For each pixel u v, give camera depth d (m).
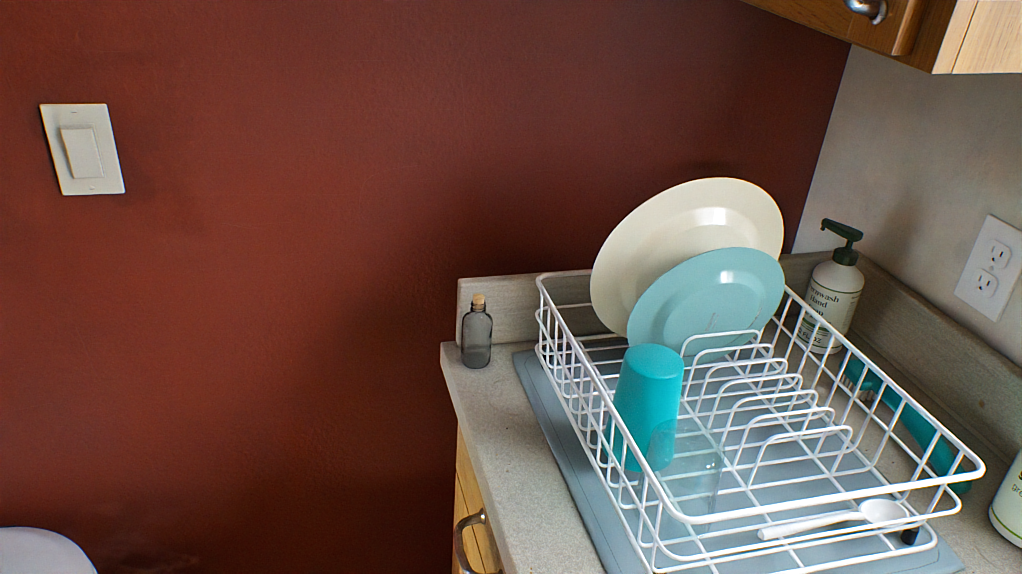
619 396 0.807
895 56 0.647
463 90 1.025
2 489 1.154
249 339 1.132
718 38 1.083
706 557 0.667
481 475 0.855
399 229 1.104
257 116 0.973
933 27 0.608
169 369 1.123
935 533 0.809
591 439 0.897
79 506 1.205
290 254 1.080
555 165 1.117
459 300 1.006
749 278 0.888
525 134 1.080
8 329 1.031
